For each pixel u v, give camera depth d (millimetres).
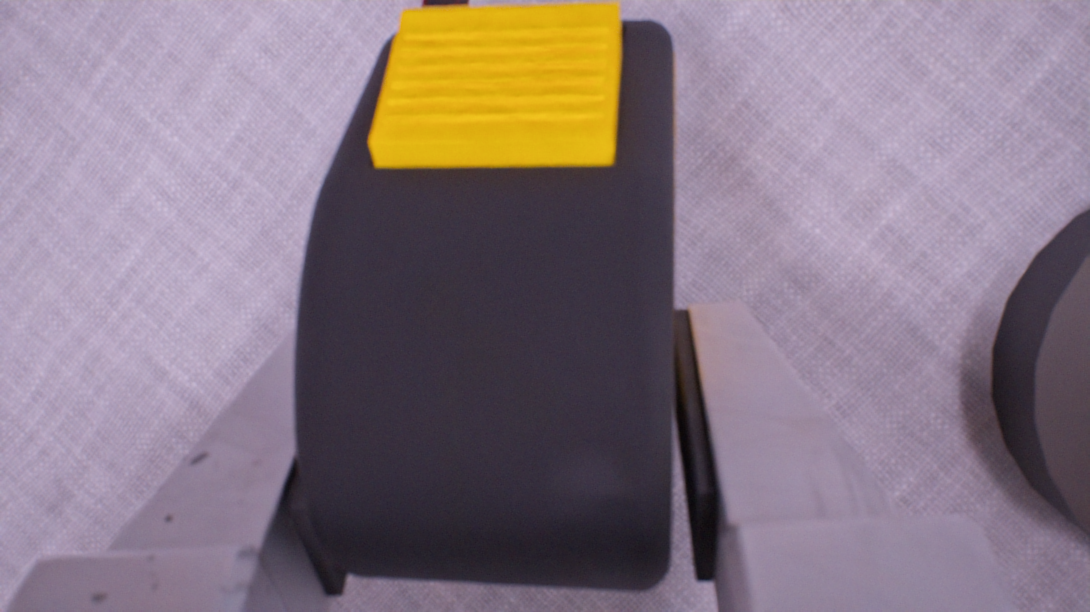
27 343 150
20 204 147
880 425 133
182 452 148
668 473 77
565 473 76
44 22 143
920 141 127
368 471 79
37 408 151
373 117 91
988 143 126
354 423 78
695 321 99
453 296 77
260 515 82
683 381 93
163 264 145
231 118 141
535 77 86
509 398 76
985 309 129
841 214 130
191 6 139
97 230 146
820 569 68
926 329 130
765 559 69
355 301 78
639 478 75
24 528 154
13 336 150
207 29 139
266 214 142
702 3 129
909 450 133
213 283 144
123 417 149
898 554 68
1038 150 126
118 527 151
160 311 146
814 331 132
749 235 132
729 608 69
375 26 136
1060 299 113
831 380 133
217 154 142
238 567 74
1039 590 132
